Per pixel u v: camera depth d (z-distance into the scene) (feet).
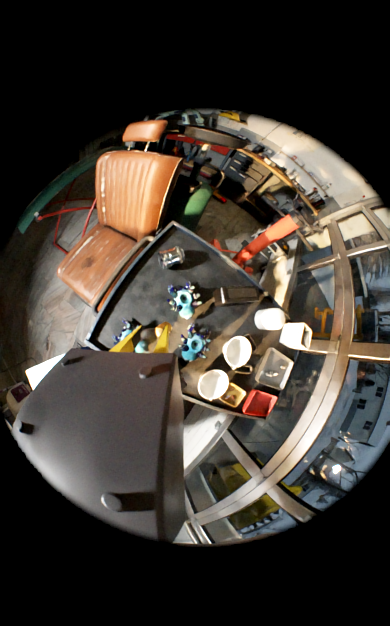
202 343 1.225
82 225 2.675
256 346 1.546
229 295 1.196
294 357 1.841
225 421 2.574
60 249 2.369
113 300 1.073
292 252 3.723
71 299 2.850
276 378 1.717
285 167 2.041
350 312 1.310
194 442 2.840
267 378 1.651
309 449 0.873
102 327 1.039
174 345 1.269
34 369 0.627
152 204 1.346
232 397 1.469
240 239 4.829
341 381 1.074
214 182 4.483
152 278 1.193
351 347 1.128
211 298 1.391
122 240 2.113
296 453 0.975
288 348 1.815
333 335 1.520
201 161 1.181
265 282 4.520
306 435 1.065
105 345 1.048
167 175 0.921
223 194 4.602
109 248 2.018
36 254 1.799
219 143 0.574
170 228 1.201
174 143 2.121
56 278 2.526
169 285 1.249
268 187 4.009
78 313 2.970
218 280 1.418
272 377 1.685
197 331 1.343
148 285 1.183
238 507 0.671
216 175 3.667
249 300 1.270
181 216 2.568
